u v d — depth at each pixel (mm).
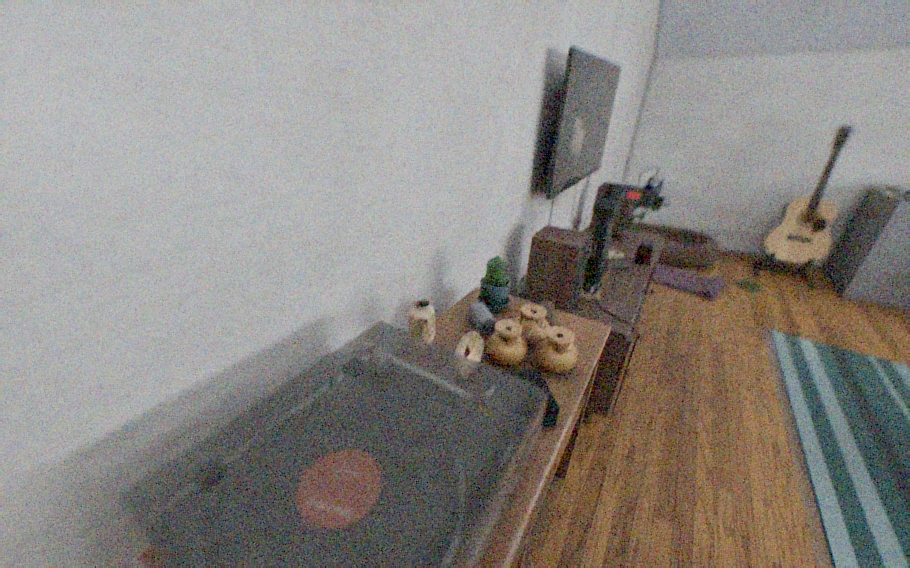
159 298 467
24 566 426
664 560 1108
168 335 488
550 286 1391
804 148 2877
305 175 597
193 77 433
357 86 636
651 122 3374
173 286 477
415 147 813
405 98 744
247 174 518
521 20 1058
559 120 1320
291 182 579
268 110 518
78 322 406
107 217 402
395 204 809
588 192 2484
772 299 2587
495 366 786
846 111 2683
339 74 599
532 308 844
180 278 481
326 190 641
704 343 2107
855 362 1957
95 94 368
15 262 354
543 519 1087
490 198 1211
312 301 684
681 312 2415
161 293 468
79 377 420
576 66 1277
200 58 434
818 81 2704
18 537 414
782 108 2862
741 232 3305
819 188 2687
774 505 1263
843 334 2203
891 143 2620
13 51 319
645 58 2905
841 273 2746
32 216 355
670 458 1425
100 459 461
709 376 1854
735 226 3313
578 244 1277
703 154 3247
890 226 2367
